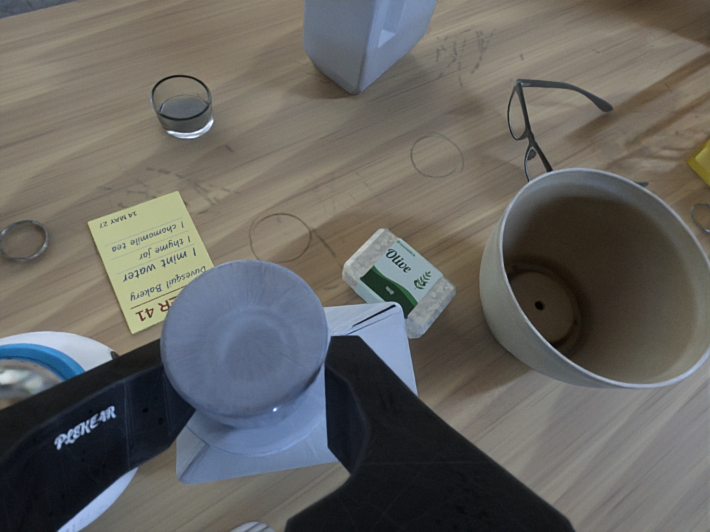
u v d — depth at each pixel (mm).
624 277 378
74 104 409
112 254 360
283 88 454
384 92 474
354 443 105
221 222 388
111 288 352
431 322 355
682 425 384
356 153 438
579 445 364
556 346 385
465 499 70
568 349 390
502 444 354
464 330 386
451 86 492
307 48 444
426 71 495
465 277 405
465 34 527
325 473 326
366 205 418
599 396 382
